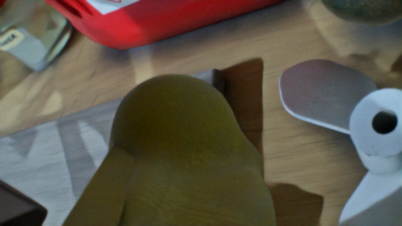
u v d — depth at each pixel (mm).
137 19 421
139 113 64
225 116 67
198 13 405
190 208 51
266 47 383
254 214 50
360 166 295
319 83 309
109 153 64
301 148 324
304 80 314
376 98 258
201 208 51
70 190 410
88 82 499
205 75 381
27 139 484
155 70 446
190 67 422
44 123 480
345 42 342
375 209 252
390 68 312
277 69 367
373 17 295
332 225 288
